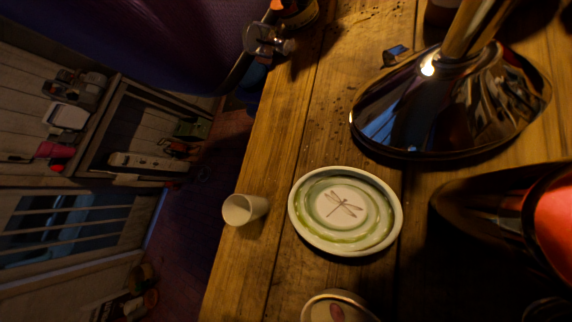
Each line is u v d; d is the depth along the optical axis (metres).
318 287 0.144
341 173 0.147
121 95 1.170
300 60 0.235
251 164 0.221
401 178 0.140
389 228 0.117
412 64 0.098
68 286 1.305
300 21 0.235
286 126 0.212
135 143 1.578
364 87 0.145
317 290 0.144
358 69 0.188
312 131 0.192
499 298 0.099
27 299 1.150
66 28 0.210
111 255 1.559
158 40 0.218
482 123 0.096
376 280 0.128
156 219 1.789
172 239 1.579
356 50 0.196
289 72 0.238
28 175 1.107
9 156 1.012
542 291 0.093
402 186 0.144
